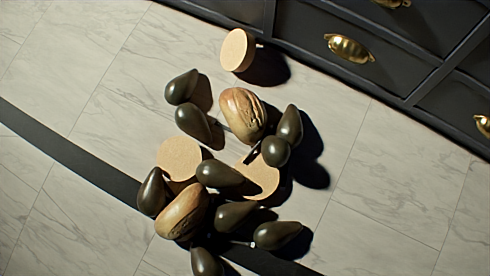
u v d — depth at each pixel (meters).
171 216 0.798
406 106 0.857
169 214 0.801
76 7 1.039
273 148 0.824
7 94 0.973
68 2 1.045
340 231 0.877
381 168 0.913
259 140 0.889
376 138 0.932
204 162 0.855
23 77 0.985
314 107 0.952
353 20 0.675
